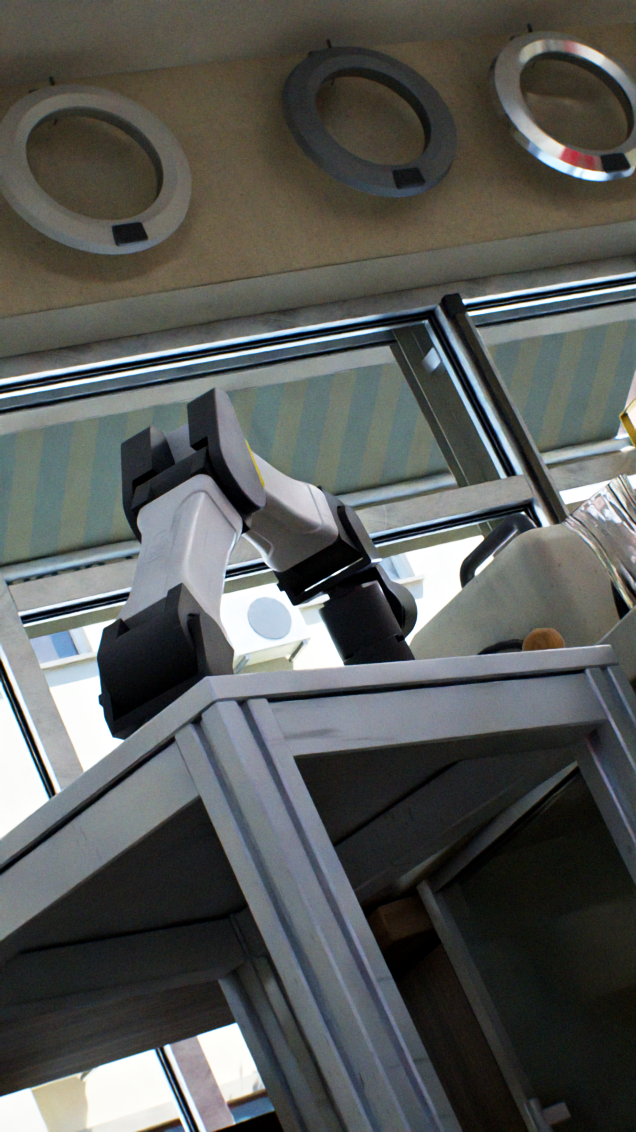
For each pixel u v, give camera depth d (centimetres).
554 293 570.8
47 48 508.4
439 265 546.2
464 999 196.6
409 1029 132.3
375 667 147.3
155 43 523.5
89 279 498.2
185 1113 440.0
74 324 501.1
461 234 542.5
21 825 147.2
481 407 545.7
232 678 138.4
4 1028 186.3
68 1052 203.8
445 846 174.3
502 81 554.9
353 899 135.1
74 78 522.8
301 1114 179.9
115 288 499.5
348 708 144.0
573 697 159.5
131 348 514.1
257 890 134.8
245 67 542.9
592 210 561.6
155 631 166.0
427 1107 130.4
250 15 528.7
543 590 222.0
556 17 582.5
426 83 545.6
